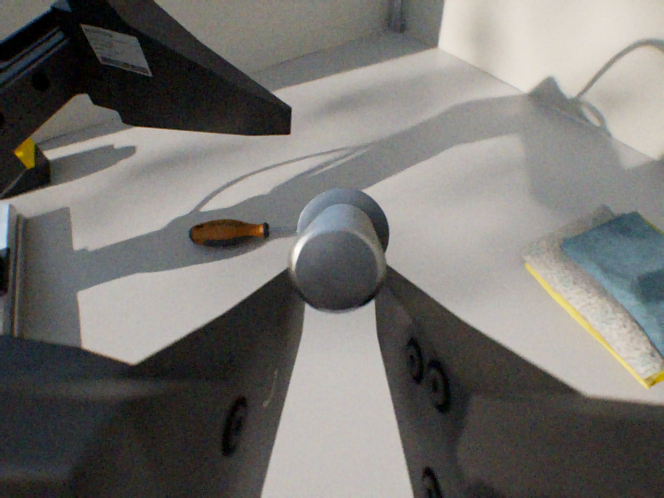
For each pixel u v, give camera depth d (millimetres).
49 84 114
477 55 625
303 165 507
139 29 108
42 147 595
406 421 72
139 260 422
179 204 478
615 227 357
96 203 493
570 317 333
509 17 544
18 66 107
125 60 119
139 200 490
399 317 74
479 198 438
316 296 69
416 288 81
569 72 500
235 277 395
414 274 378
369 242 67
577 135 497
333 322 351
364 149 518
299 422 297
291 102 617
